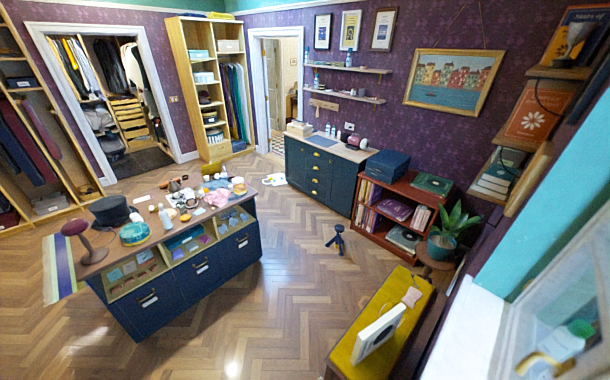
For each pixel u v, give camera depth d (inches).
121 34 120.65
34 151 98.67
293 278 87.53
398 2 79.94
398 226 101.68
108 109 169.24
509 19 62.97
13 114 91.43
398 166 84.75
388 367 48.83
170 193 74.42
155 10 126.12
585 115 28.23
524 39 62.37
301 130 117.55
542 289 33.16
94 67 164.85
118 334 70.33
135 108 175.18
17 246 99.78
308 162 120.49
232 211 82.94
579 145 28.21
